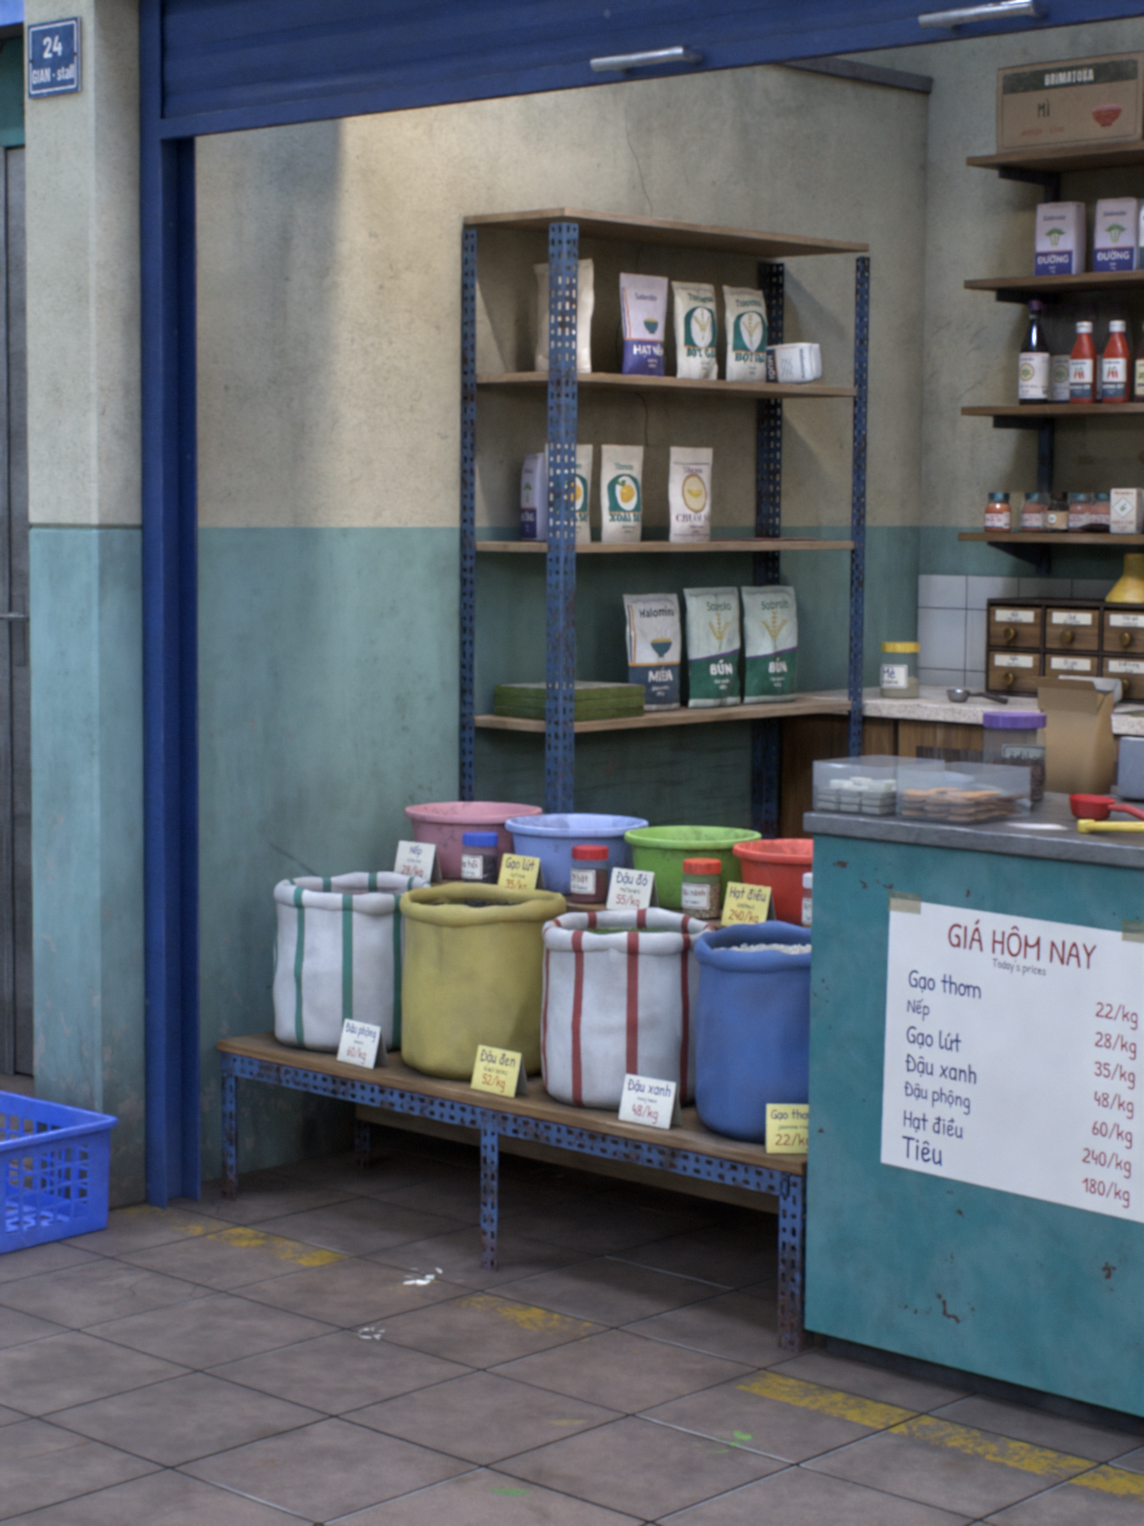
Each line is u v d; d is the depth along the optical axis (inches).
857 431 246.20
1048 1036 156.76
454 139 223.72
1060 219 255.46
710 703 239.31
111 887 201.06
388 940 200.70
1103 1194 154.94
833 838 166.23
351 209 216.17
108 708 199.77
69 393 198.72
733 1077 173.82
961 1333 162.10
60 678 201.45
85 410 197.60
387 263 219.31
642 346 229.94
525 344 231.25
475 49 176.29
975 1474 149.45
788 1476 148.88
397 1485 147.09
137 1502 144.23
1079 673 251.89
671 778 248.54
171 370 201.33
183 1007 205.72
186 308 200.65
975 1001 159.97
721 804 253.88
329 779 218.50
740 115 249.33
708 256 247.43
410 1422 157.10
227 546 209.37
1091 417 259.48
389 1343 171.77
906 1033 163.43
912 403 271.03
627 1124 179.15
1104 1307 155.38
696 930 189.09
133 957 202.96
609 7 168.23
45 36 197.67
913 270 269.70
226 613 209.74
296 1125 218.42
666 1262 190.54
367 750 221.27
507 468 230.68
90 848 200.29
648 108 240.35
